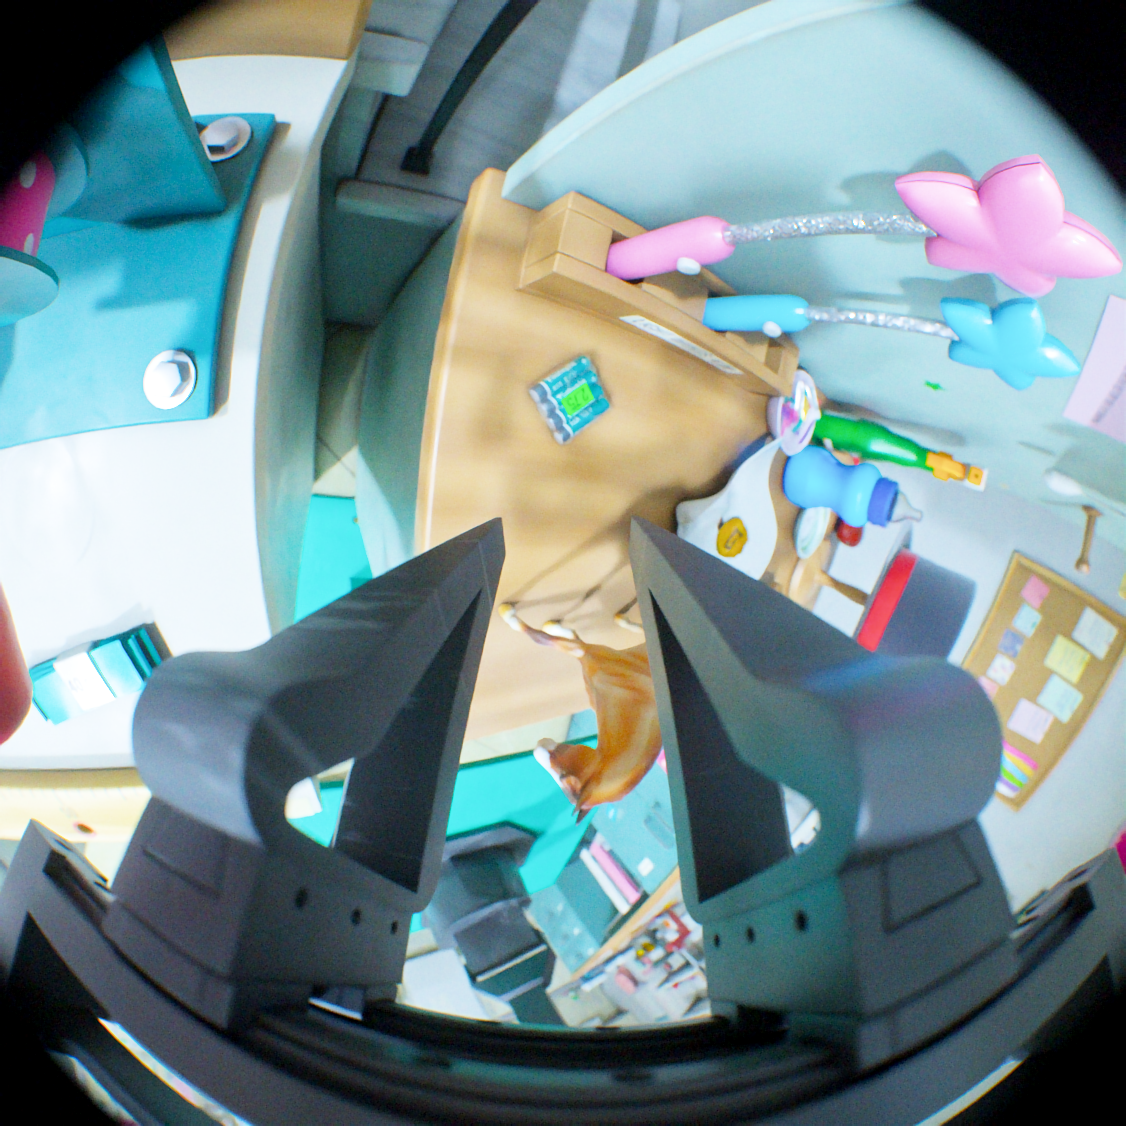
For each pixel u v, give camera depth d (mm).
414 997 2064
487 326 185
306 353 351
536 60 152
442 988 2211
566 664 343
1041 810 512
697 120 68
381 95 112
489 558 80
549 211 144
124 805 101
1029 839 521
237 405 99
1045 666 583
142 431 80
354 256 336
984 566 773
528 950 319
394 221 258
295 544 384
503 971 292
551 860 549
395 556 359
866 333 190
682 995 1866
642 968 2236
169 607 109
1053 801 481
